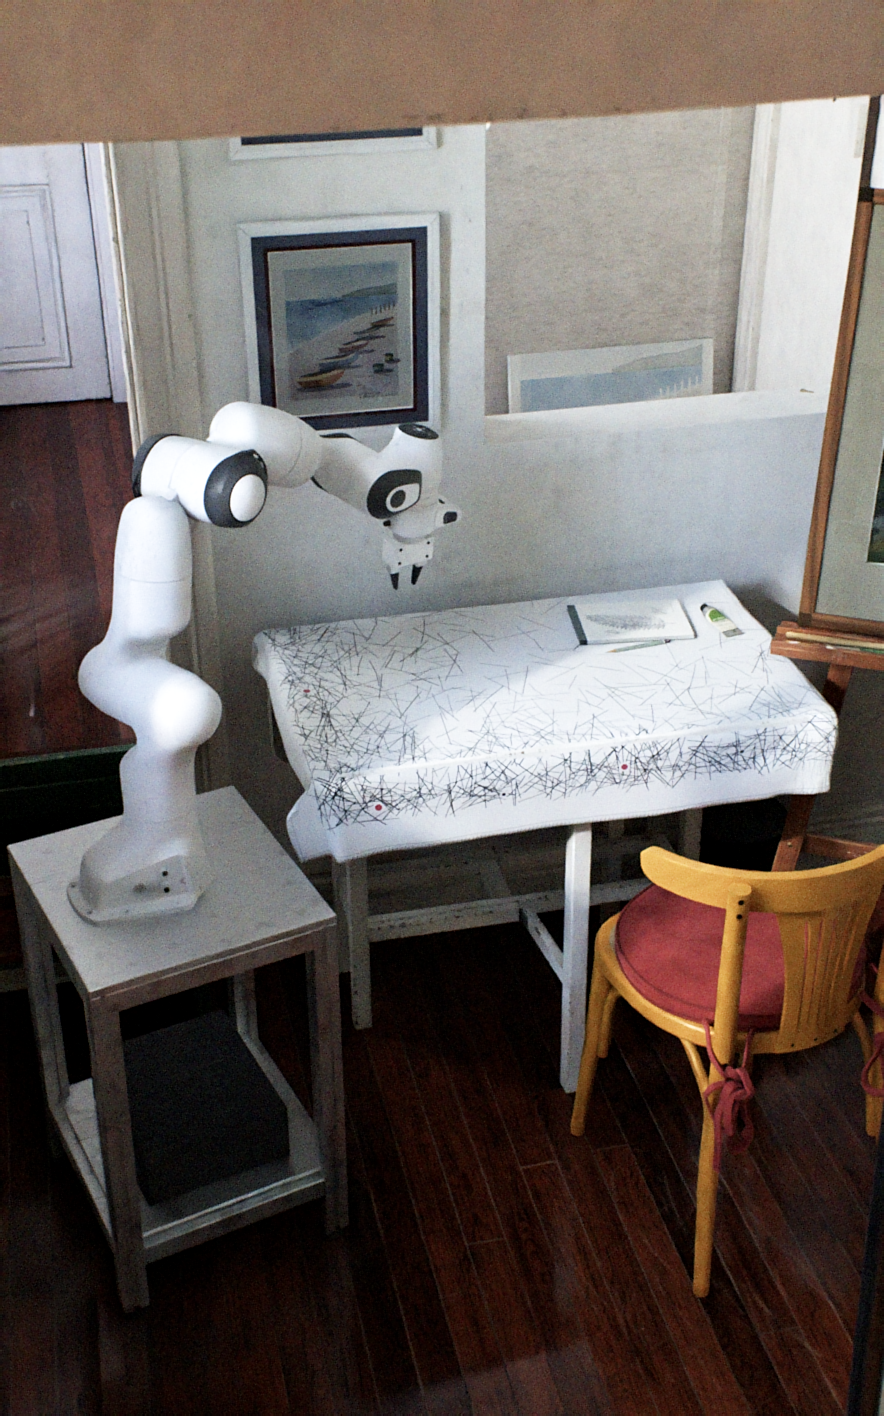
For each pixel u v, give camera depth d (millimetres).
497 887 3545
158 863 2742
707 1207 2888
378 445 3294
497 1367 2836
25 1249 3058
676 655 3236
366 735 2994
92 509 4440
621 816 3043
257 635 3333
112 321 5003
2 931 3351
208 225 3039
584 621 3335
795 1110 3333
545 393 4254
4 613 3937
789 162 3989
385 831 2943
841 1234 3074
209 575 3307
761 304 4215
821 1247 3048
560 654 3243
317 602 3418
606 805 3029
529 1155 3232
